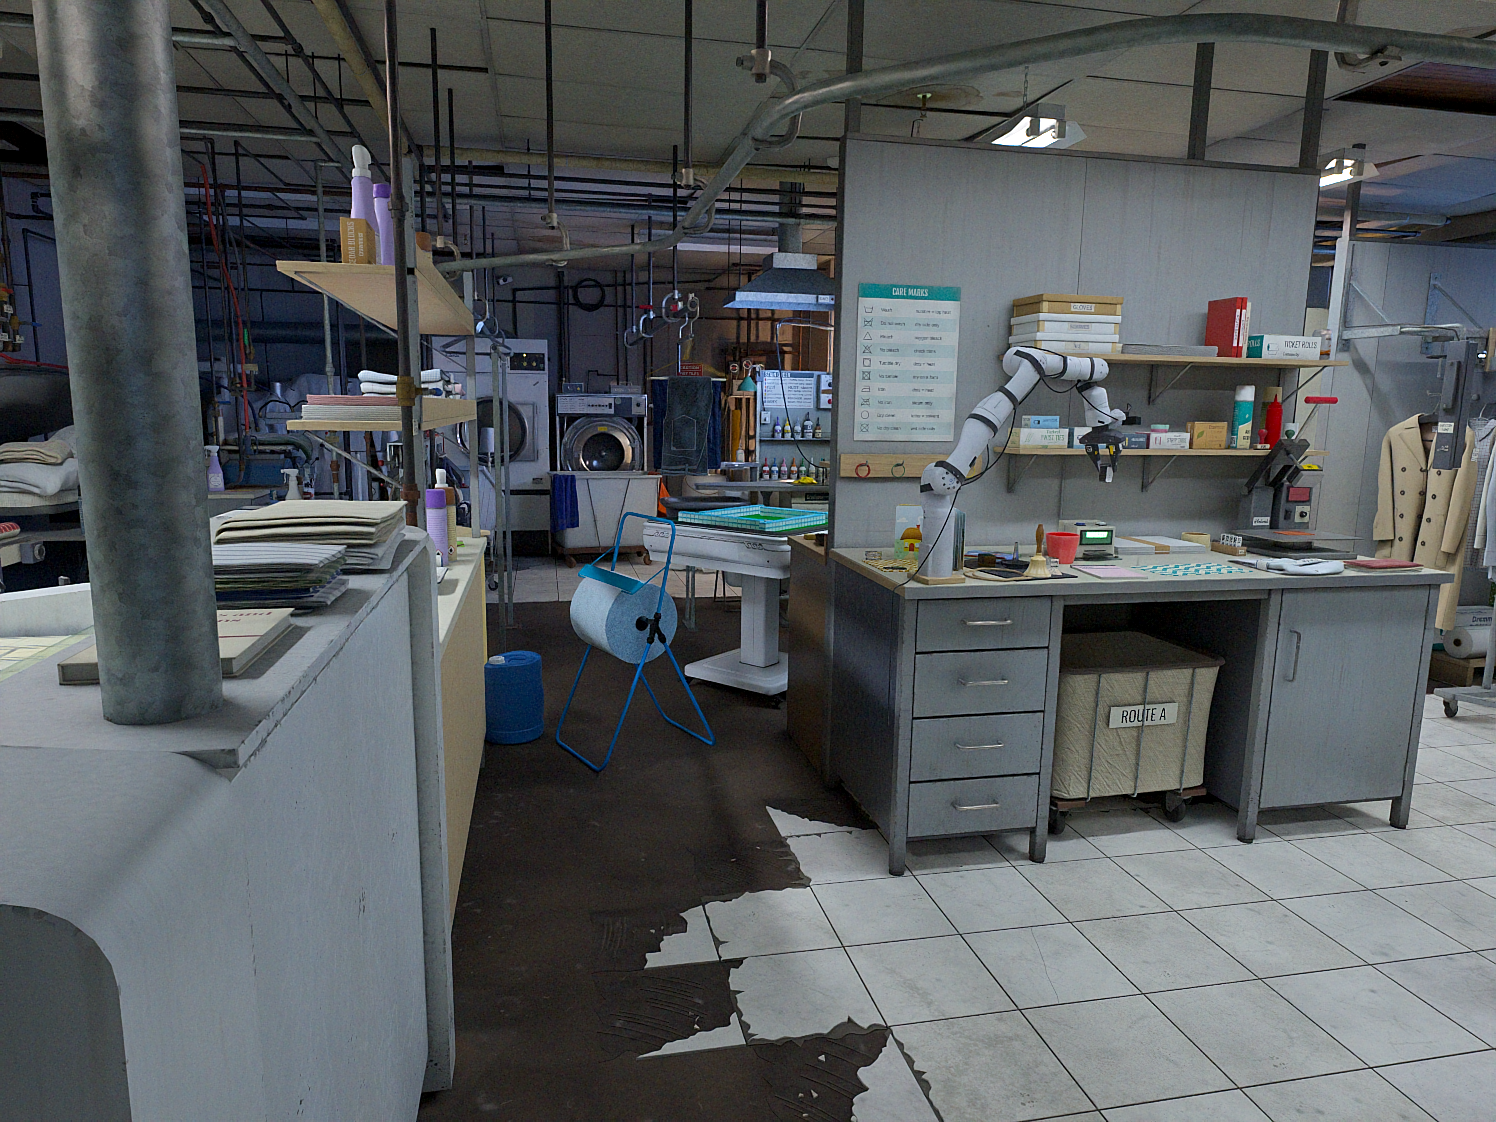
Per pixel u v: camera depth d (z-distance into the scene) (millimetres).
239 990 635
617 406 8763
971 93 4212
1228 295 3580
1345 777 3164
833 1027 2166
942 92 4196
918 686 2781
